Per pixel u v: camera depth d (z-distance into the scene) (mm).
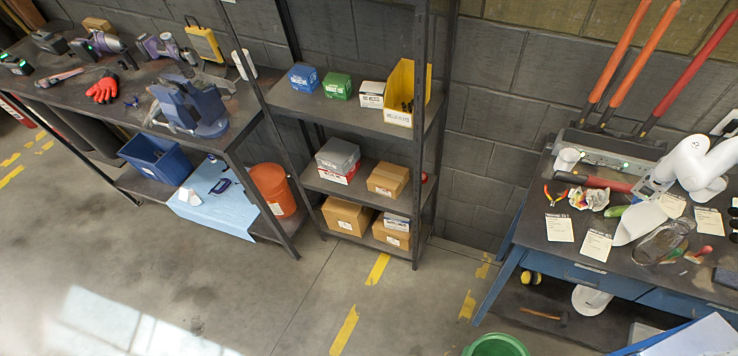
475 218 1849
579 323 1671
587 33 941
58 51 1515
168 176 2048
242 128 1288
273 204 1865
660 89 994
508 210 1695
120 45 1471
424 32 828
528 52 1038
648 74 973
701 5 811
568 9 910
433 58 1165
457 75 1184
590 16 907
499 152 1405
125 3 1445
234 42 1064
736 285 934
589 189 1055
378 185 1554
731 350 780
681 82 885
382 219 1928
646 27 884
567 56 1008
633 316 1679
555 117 1185
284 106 1246
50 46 1491
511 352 1452
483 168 1514
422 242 2001
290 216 2007
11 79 1463
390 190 1548
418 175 1291
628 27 831
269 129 1834
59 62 1508
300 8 1182
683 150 715
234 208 2043
